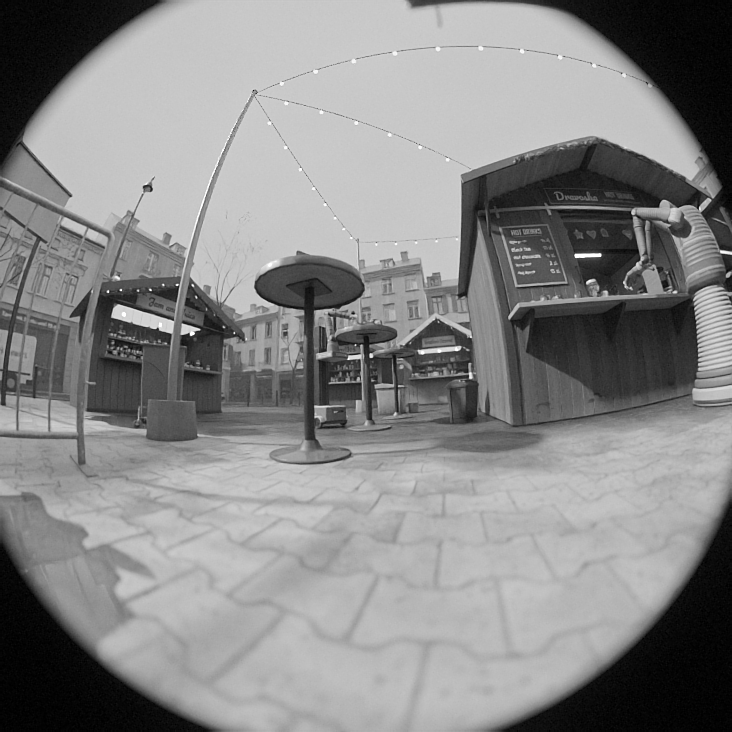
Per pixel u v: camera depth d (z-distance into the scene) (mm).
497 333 2274
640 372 1431
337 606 259
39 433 464
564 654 92
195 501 597
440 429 2217
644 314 1462
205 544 387
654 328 1401
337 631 208
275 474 970
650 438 641
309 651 170
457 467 966
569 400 1686
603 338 1628
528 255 1929
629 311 1537
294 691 108
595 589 162
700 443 355
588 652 76
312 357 1471
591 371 1640
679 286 1245
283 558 383
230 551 381
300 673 134
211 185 2078
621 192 1584
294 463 1155
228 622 197
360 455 1357
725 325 511
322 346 3161
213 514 535
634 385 1444
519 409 1827
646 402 1364
